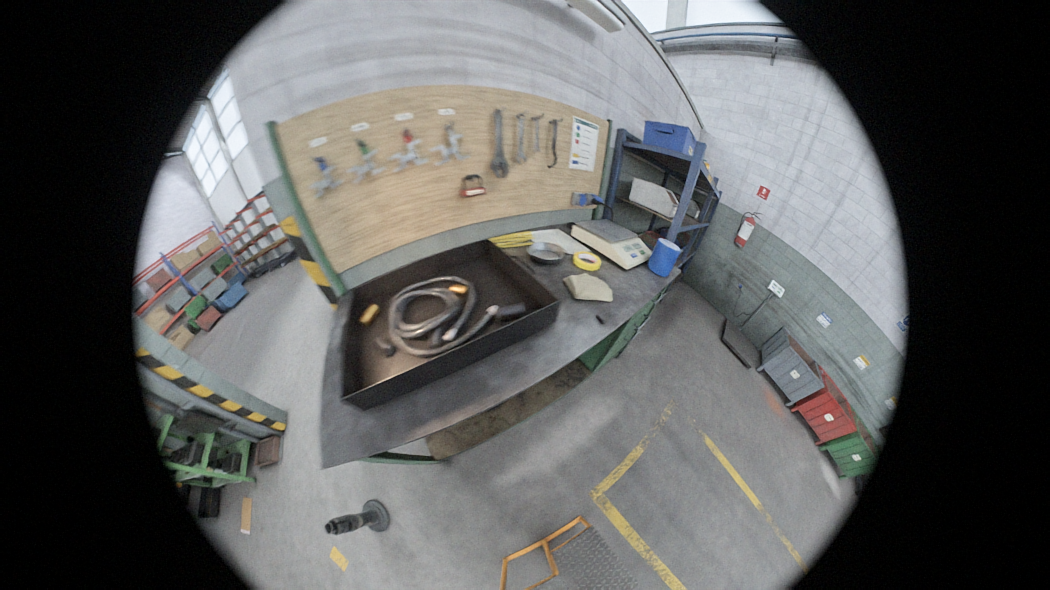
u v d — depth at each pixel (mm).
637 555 337
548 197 845
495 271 620
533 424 1052
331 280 514
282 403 736
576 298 559
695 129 934
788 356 663
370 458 298
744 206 1019
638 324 1020
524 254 740
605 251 732
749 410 788
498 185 680
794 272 652
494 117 454
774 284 903
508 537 521
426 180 515
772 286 927
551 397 1017
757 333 1271
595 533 426
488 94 374
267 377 830
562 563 326
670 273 718
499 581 306
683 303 1918
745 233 1083
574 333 465
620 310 526
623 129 671
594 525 545
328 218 371
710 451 690
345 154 284
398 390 298
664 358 1360
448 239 755
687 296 2035
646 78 443
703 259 1875
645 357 1384
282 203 228
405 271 538
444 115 374
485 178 630
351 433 239
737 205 1100
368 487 587
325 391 288
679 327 1621
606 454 873
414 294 487
